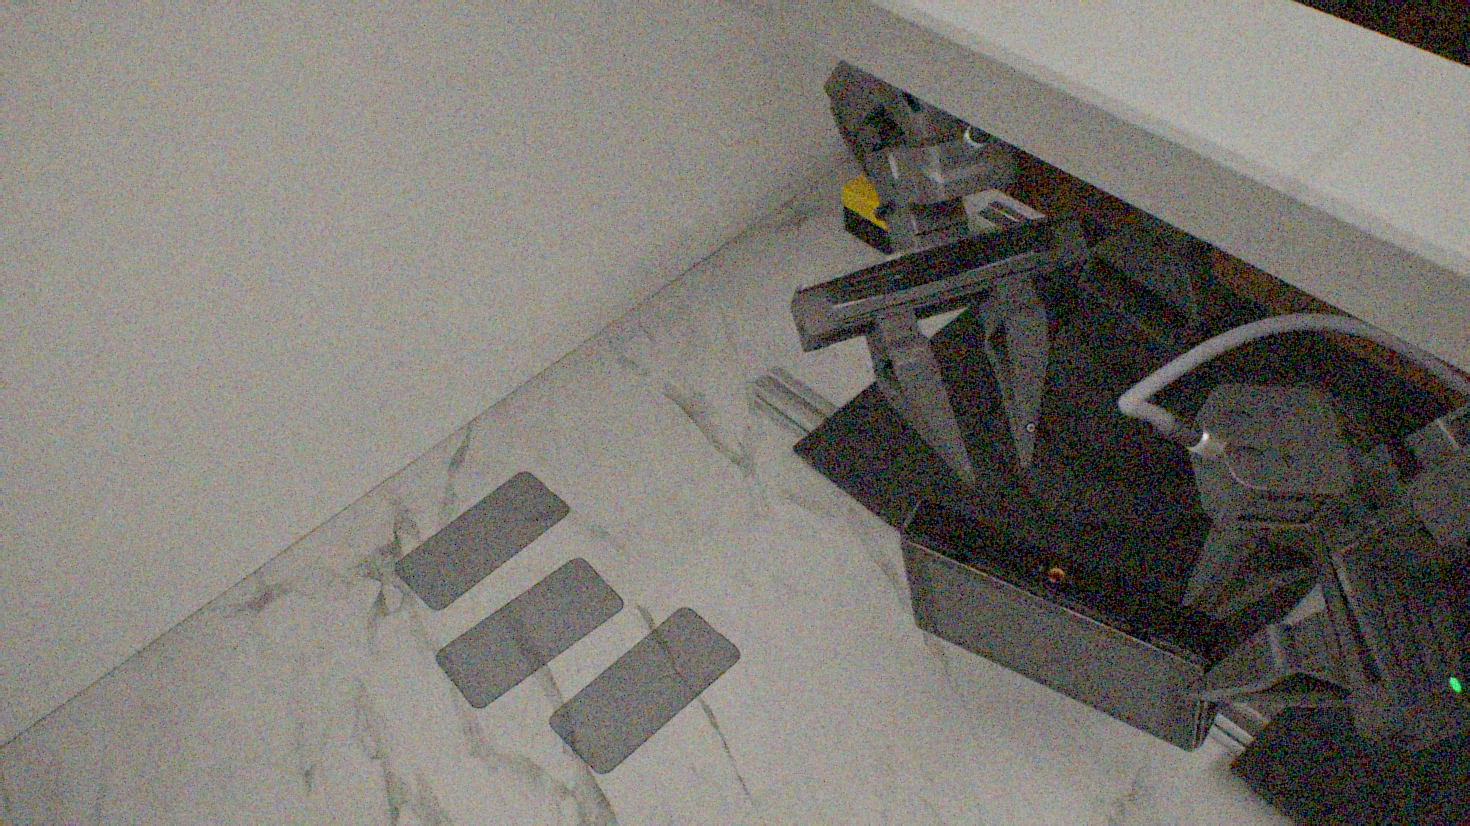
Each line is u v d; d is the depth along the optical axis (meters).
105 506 1.084
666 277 1.392
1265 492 0.509
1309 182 0.178
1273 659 0.575
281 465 1.181
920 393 0.708
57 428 1.024
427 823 1.040
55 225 0.948
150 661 1.168
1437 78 0.189
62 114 0.915
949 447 0.714
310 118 1.039
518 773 1.059
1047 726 1.033
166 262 1.017
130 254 0.995
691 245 1.394
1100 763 1.009
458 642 1.144
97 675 1.159
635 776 1.046
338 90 1.043
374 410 1.220
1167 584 1.058
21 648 1.096
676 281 1.401
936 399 0.710
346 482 1.240
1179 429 0.504
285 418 1.159
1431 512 0.527
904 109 0.730
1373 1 3.416
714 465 1.237
